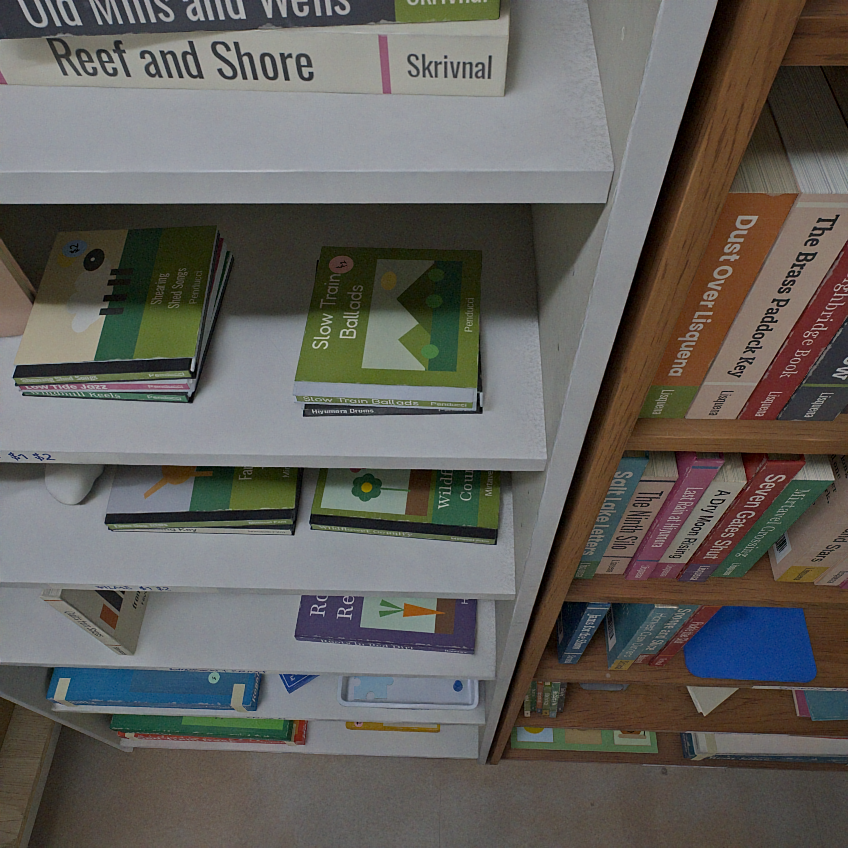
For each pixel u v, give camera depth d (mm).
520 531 667
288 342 545
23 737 1418
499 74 310
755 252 343
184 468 757
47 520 761
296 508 739
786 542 681
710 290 365
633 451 521
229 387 524
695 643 985
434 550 729
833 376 420
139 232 569
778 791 1528
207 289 539
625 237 309
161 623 1024
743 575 702
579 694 1263
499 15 300
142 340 510
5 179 305
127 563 732
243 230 612
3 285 513
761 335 392
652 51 241
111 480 785
